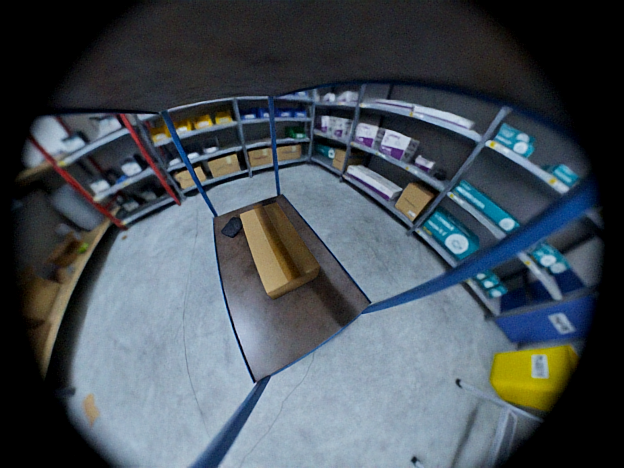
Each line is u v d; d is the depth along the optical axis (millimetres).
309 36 58
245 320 381
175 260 687
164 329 426
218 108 916
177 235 823
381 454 179
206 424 225
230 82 172
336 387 377
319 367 431
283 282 377
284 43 69
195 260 707
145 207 848
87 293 369
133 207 824
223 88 203
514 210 409
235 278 474
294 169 1641
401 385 357
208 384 331
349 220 1029
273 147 595
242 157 1481
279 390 362
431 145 783
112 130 366
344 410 314
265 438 232
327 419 293
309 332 375
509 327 359
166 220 926
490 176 493
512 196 400
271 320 392
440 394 293
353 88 1050
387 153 863
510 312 337
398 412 283
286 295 452
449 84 68
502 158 306
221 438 68
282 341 352
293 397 348
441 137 682
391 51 58
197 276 643
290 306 427
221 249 554
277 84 229
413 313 575
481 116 376
